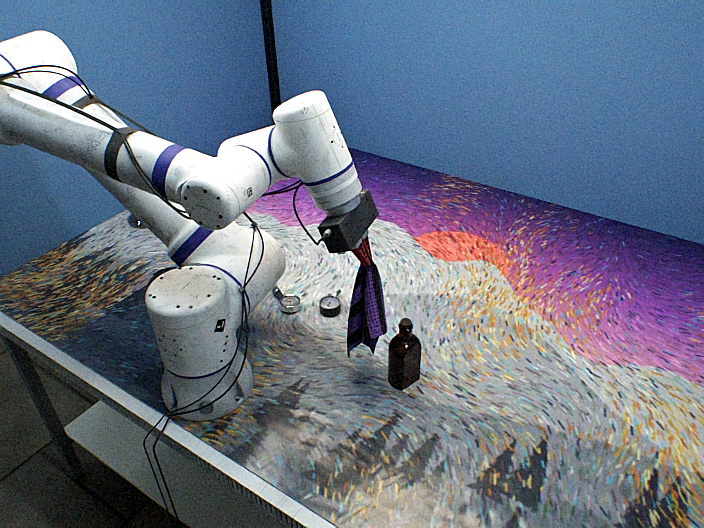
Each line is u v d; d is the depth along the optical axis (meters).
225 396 1.261
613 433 1.217
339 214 1.104
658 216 1.776
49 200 1.748
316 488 1.133
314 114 1.010
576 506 1.091
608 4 1.569
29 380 1.836
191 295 1.156
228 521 1.760
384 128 2.185
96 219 1.903
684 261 1.680
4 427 2.344
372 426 1.247
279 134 1.054
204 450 1.213
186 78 2.017
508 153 1.951
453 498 1.110
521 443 1.204
